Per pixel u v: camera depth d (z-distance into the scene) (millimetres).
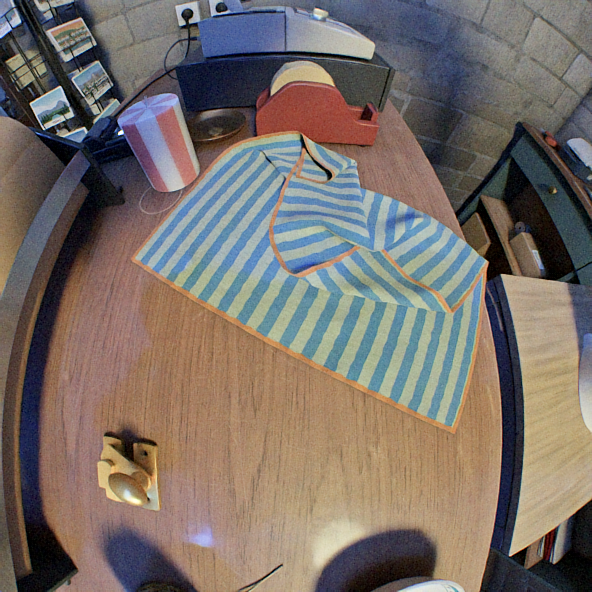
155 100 184
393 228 214
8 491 75
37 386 166
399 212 237
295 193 242
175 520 129
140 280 212
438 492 132
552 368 178
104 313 199
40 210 136
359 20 423
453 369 173
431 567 98
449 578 87
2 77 304
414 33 420
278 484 145
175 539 121
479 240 1037
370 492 139
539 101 436
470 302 197
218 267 214
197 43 509
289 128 264
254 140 269
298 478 146
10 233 120
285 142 280
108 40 416
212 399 171
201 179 260
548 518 96
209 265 215
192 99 314
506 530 114
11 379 114
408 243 222
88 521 116
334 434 159
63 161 174
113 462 137
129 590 87
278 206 240
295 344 186
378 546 117
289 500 139
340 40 224
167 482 142
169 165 223
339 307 198
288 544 123
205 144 296
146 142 188
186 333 192
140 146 191
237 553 118
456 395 163
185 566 109
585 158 324
